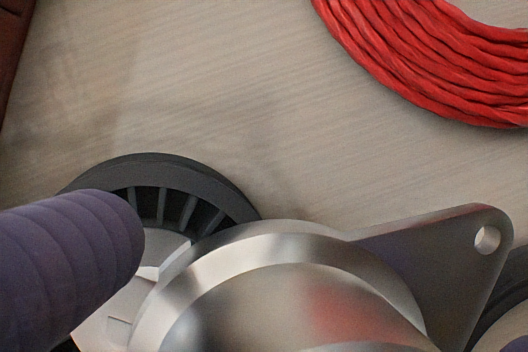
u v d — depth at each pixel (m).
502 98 0.113
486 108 0.113
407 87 0.114
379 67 0.113
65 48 0.118
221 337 0.065
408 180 0.126
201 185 0.097
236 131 0.122
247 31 0.120
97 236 0.060
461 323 0.096
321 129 0.124
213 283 0.082
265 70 0.121
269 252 0.084
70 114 0.119
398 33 0.110
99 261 0.059
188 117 0.121
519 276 0.123
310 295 0.070
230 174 0.123
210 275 0.083
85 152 0.121
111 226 0.065
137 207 0.097
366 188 0.126
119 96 0.120
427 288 0.093
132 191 0.096
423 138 0.125
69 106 0.119
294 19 0.121
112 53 0.119
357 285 0.080
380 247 0.089
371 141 0.125
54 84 0.119
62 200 0.062
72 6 0.117
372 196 0.126
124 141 0.121
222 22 0.120
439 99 0.112
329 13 0.112
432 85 0.111
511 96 0.113
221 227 0.106
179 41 0.119
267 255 0.084
